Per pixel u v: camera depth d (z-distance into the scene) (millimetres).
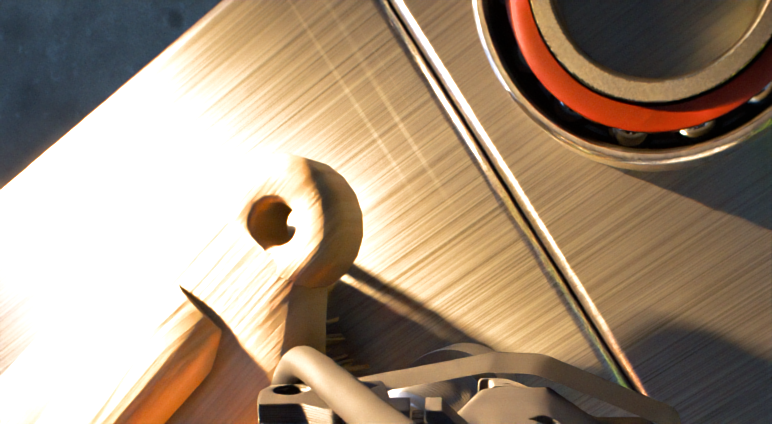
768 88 216
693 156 218
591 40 238
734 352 244
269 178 209
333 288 263
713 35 231
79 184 274
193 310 214
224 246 213
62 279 281
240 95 259
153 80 264
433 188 253
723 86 217
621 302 247
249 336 215
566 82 223
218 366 218
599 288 248
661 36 234
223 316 216
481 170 249
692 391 248
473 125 248
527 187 247
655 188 241
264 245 213
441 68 247
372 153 254
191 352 213
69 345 226
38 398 230
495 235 251
